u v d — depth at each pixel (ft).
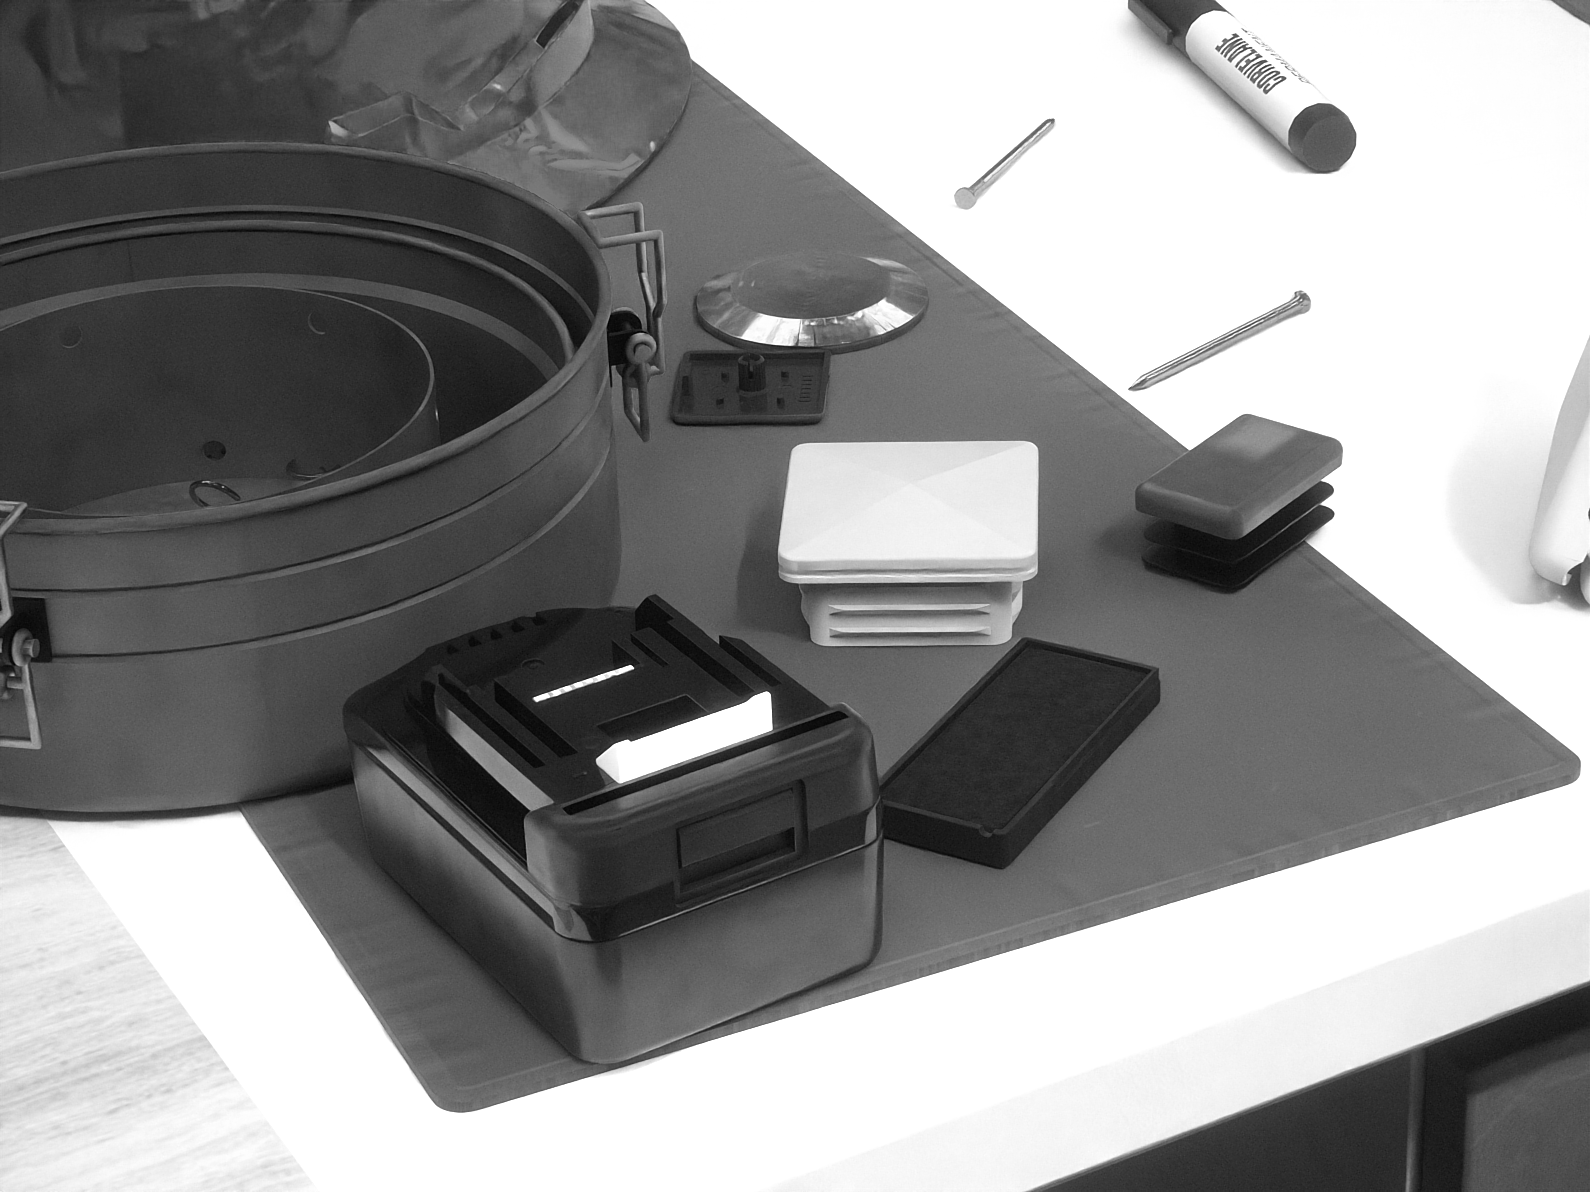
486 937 2.671
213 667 2.840
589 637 2.812
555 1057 2.617
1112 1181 3.657
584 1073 2.608
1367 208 3.798
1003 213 3.823
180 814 2.921
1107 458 3.342
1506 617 3.096
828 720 2.619
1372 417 3.409
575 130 3.904
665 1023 2.603
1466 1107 3.084
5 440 3.259
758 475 3.341
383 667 2.893
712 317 3.591
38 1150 2.561
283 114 3.683
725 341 3.571
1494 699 2.970
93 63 3.639
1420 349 3.522
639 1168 2.523
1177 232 3.767
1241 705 2.977
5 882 2.844
